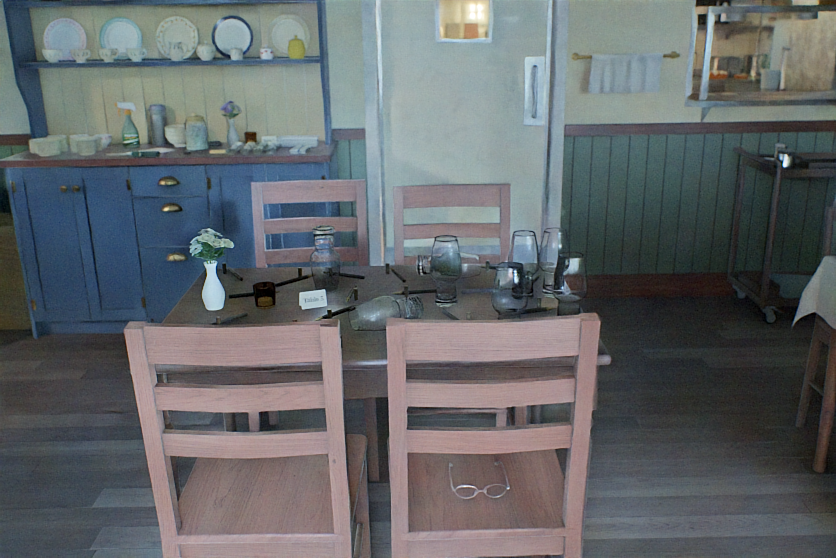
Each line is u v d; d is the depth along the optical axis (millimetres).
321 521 1760
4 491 2722
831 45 5524
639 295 4487
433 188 2778
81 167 3777
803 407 3022
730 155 4263
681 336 3939
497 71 4168
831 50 5525
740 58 8276
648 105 4176
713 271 4461
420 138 4270
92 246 3904
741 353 3731
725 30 7994
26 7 3939
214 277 2178
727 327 4043
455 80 4180
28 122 4167
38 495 2695
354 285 2340
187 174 3793
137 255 3912
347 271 2512
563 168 4273
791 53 6097
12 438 3070
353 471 1953
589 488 2686
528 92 4202
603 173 4284
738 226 4311
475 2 8078
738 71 7917
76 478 2793
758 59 7962
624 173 4285
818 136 4237
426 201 2790
